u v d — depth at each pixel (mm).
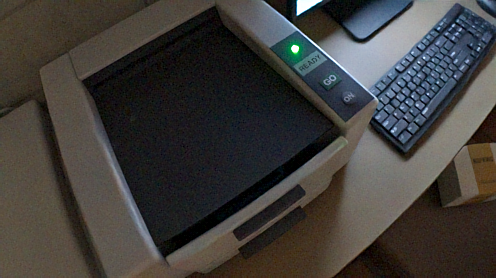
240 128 387
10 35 548
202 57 493
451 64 575
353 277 930
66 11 590
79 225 451
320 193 479
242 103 414
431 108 526
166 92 458
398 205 450
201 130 398
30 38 577
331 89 375
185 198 335
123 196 331
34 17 557
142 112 440
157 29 494
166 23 499
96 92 480
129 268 278
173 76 478
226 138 381
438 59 589
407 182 470
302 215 420
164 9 522
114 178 347
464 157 614
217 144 378
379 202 461
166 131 408
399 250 608
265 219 309
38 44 595
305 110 383
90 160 365
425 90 555
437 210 643
